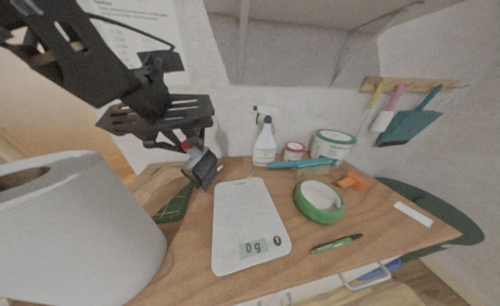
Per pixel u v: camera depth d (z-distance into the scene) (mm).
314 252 232
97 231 124
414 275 763
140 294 185
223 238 240
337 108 536
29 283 100
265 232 252
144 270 184
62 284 115
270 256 216
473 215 639
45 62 73
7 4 54
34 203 88
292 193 366
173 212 302
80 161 128
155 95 134
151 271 197
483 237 537
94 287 136
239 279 201
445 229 280
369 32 394
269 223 268
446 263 732
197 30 324
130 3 279
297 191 322
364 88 489
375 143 715
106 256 135
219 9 292
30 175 118
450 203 704
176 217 291
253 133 524
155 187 371
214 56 359
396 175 927
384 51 443
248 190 352
